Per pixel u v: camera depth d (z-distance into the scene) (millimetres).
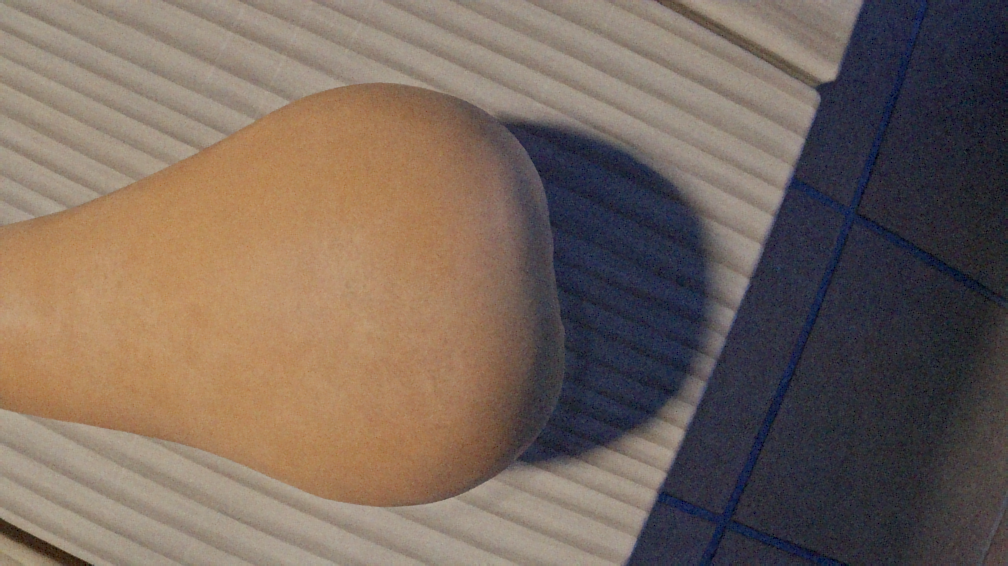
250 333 147
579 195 218
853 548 1174
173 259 153
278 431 153
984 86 1204
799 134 228
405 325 144
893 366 1180
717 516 1140
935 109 1189
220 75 204
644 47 221
